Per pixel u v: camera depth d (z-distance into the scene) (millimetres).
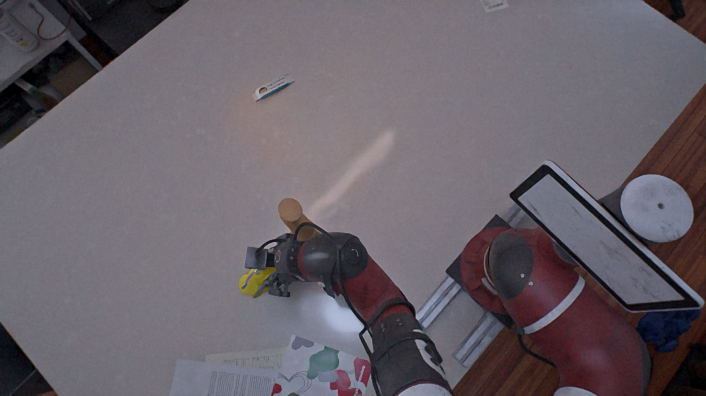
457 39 1359
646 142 1263
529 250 778
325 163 1246
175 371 1092
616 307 1937
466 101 1300
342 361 1098
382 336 709
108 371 1093
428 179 1232
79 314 1132
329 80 1320
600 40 1358
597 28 1370
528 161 1247
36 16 1514
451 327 1121
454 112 1290
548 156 1251
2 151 1258
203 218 1202
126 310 1134
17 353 1865
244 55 1345
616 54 1344
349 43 1356
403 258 1171
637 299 658
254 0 1401
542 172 626
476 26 1372
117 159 1250
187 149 1259
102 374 1091
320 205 1212
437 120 1283
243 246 1180
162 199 1217
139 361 1100
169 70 1330
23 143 1264
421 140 1265
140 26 1466
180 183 1230
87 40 2126
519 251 780
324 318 1128
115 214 1205
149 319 1128
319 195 1220
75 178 1235
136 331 1120
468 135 1269
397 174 1237
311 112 1291
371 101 1300
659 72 1326
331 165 1244
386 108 1294
